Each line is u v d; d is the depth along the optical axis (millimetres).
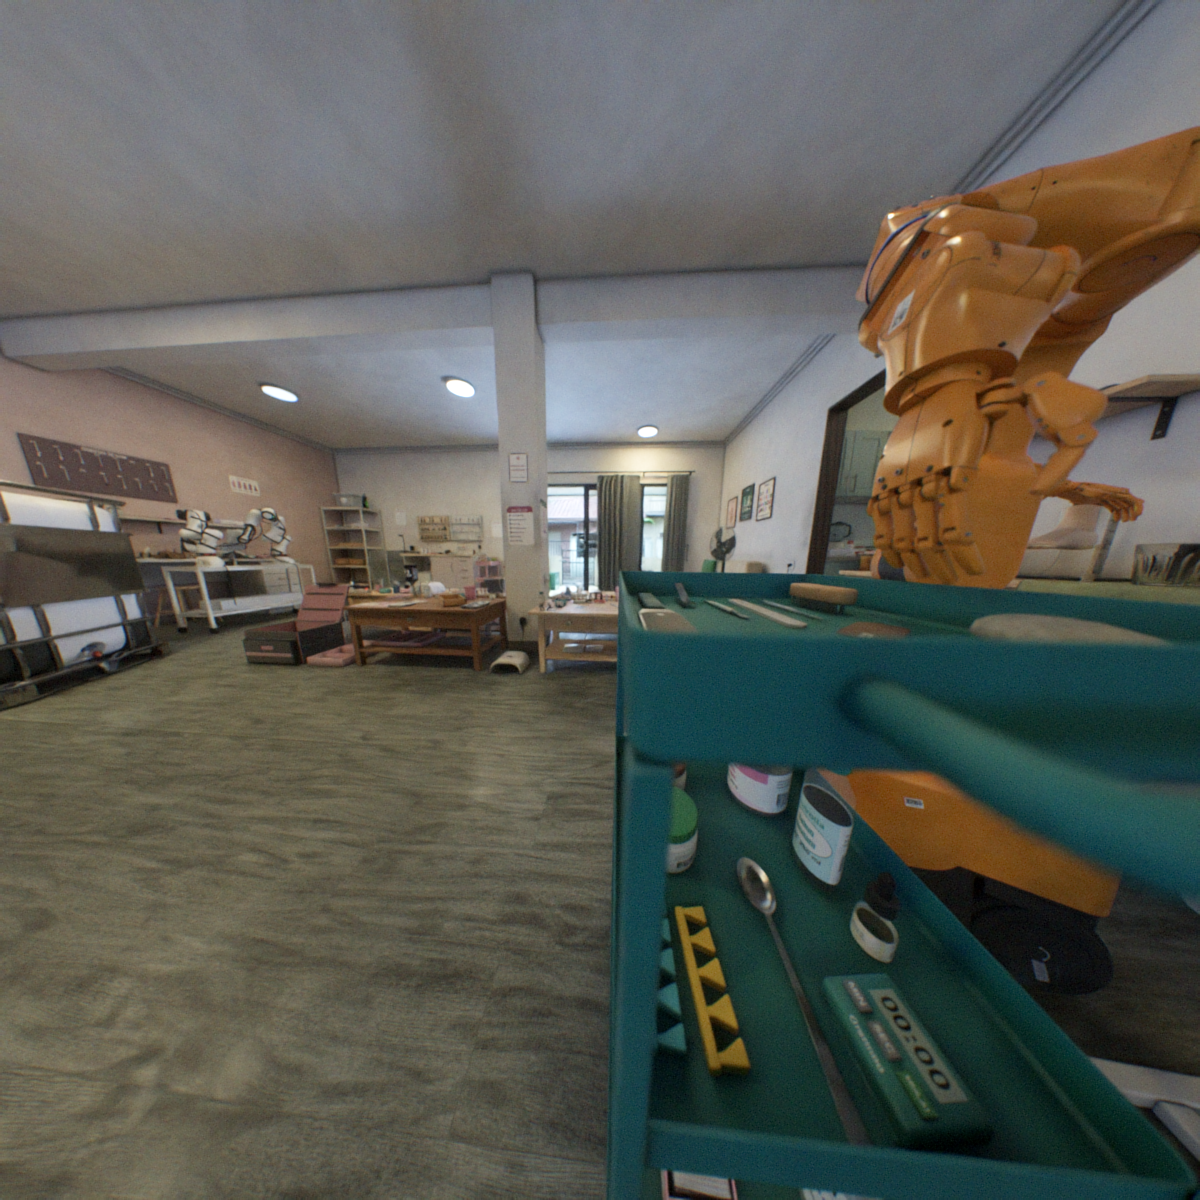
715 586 487
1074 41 938
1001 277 209
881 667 81
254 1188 322
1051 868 429
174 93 1073
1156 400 822
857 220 1472
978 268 209
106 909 580
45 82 1043
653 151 1233
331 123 1154
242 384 2956
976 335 212
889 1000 220
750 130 1165
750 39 954
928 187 1330
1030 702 80
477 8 905
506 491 2046
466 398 3235
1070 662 77
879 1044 199
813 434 2397
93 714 1293
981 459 520
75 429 2480
